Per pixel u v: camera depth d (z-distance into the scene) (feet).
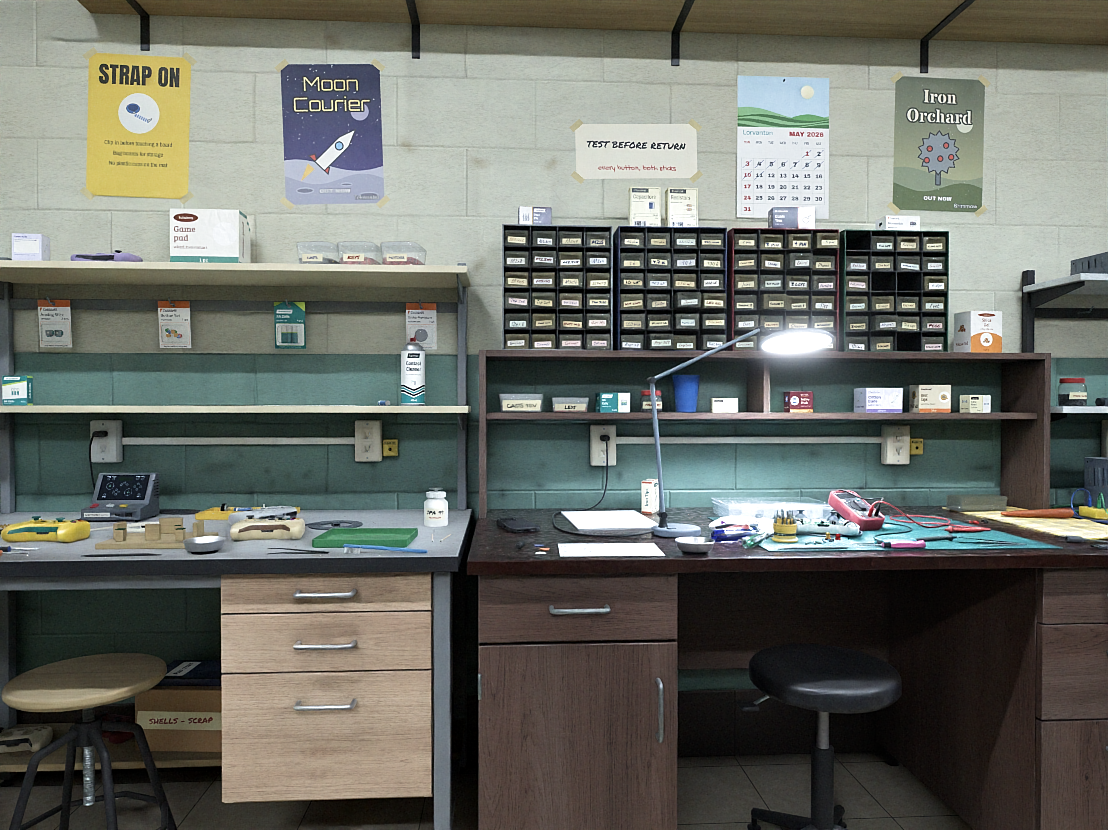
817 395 7.522
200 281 6.894
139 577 4.996
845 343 7.478
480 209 7.293
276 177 7.170
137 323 7.109
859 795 6.759
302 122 7.173
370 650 5.066
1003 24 7.227
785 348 6.311
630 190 6.973
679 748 7.483
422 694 5.091
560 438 7.368
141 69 7.075
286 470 7.211
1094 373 7.694
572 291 6.974
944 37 7.483
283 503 7.215
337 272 6.425
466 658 7.237
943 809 6.525
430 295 7.273
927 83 7.541
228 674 5.017
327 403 7.228
